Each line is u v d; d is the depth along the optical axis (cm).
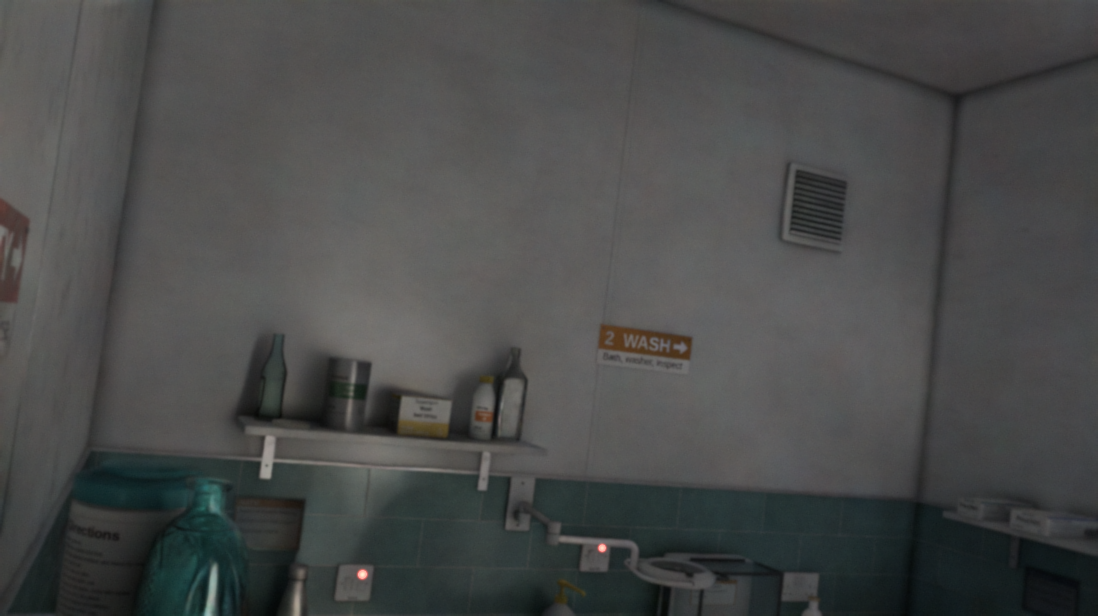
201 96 201.2
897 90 287.0
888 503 284.2
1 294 62.9
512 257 232.1
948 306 289.1
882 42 260.6
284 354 208.5
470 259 227.4
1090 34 238.7
